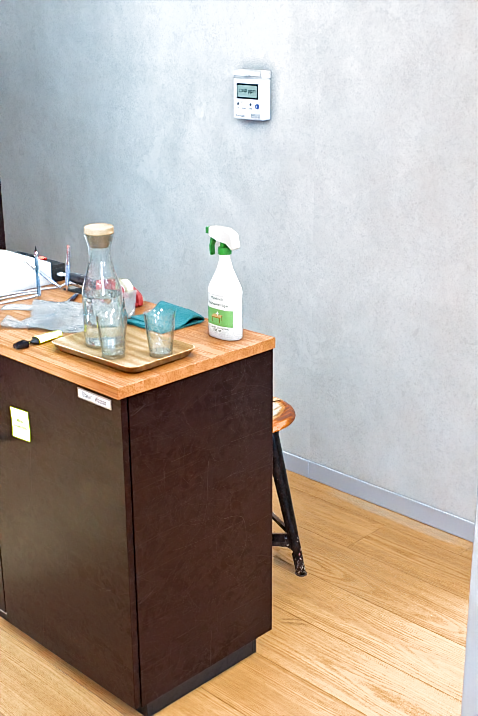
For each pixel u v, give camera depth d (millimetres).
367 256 3420
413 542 3386
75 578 2522
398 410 3479
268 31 3495
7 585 2782
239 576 2640
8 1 4492
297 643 2850
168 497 2387
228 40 3633
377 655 2794
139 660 2441
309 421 3789
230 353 2423
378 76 3223
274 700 2615
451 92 3053
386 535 3433
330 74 3353
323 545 3371
